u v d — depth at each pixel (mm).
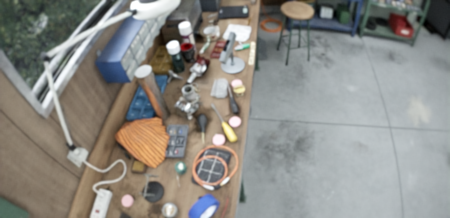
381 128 1954
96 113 1031
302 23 2793
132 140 1055
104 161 1073
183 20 1371
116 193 1000
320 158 1893
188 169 1034
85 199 925
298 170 1863
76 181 899
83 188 916
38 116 696
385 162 1761
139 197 980
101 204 946
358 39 2706
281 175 1861
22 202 603
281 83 2414
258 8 1715
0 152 530
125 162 1089
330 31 2841
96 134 1038
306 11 2122
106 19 997
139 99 1307
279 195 1768
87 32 685
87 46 899
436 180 1540
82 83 921
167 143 1088
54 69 811
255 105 2294
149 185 989
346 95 2226
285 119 2160
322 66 2490
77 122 907
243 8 1703
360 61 2476
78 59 856
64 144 833
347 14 2596
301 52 2654
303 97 2278
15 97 589
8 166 559
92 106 1000
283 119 2163
